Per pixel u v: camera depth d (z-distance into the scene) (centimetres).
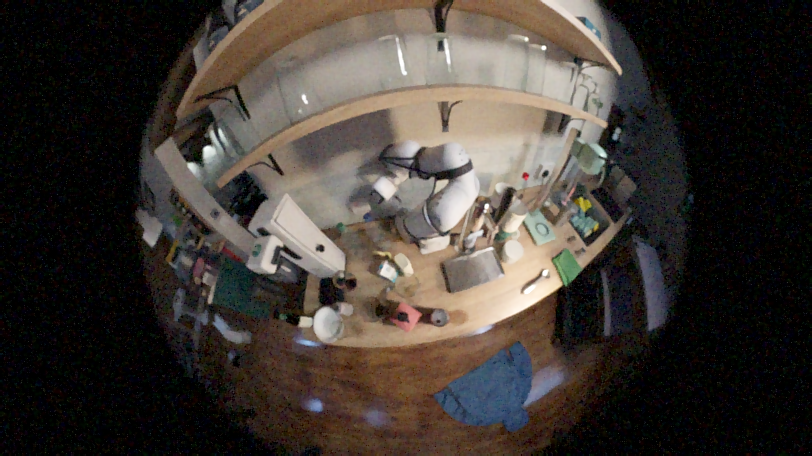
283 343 90.4
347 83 32.0
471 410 45.5
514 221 50.5
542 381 44.7
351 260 69.5
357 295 57.3
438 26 21.9
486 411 41.1
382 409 54.4
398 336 44.7
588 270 65.4
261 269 24.5
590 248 48.4
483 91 22.2
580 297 74.6
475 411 43.8
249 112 25.7
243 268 100.8
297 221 39.7
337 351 95.1
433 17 19.9
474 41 25.4
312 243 45.3
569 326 62.4
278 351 81.4
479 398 53.3
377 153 52.0
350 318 50.1
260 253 25.8
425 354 93.3
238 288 83.6
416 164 36.4
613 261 86.3
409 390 69.4
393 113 42.1
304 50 20.2
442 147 30.6
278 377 56.6
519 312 102.1
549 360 57.4
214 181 190.1
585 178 83.6
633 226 78.8
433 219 30.4
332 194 60.8
